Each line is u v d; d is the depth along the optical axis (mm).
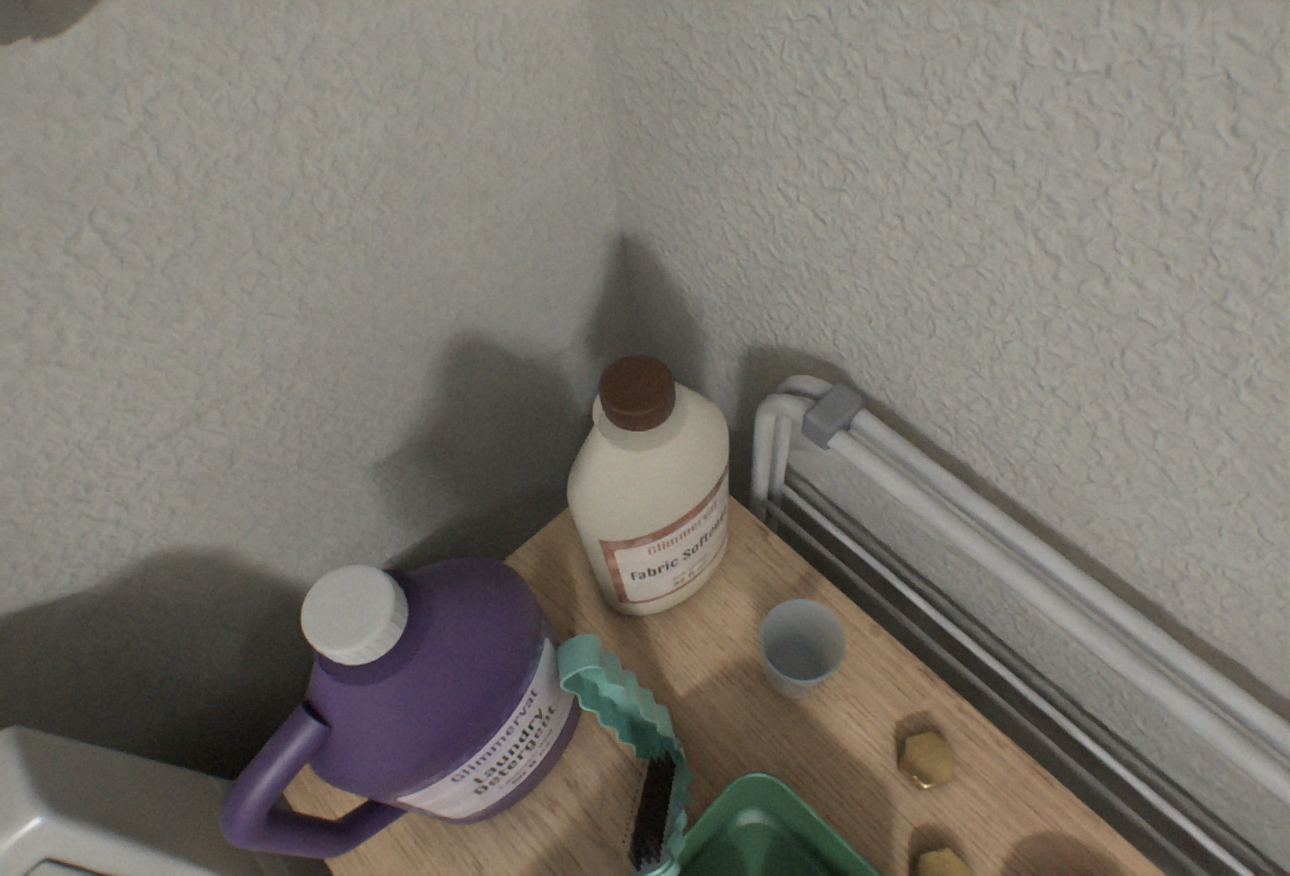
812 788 513
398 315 566
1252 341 320
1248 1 249
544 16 497
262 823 334
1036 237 369
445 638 345
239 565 607
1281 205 280
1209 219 302
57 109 347
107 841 384
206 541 567
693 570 546
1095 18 287
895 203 424
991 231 387
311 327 518
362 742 340
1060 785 505
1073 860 482
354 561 709
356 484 647
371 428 619
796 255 522
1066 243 358
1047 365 415
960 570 623
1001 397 458
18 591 482
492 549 877
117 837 388
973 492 478
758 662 559
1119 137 309
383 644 311
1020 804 500
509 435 763
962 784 509
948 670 764
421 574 349
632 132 576
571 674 438
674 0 452
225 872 451
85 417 444
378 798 385
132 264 411
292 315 502
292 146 433
